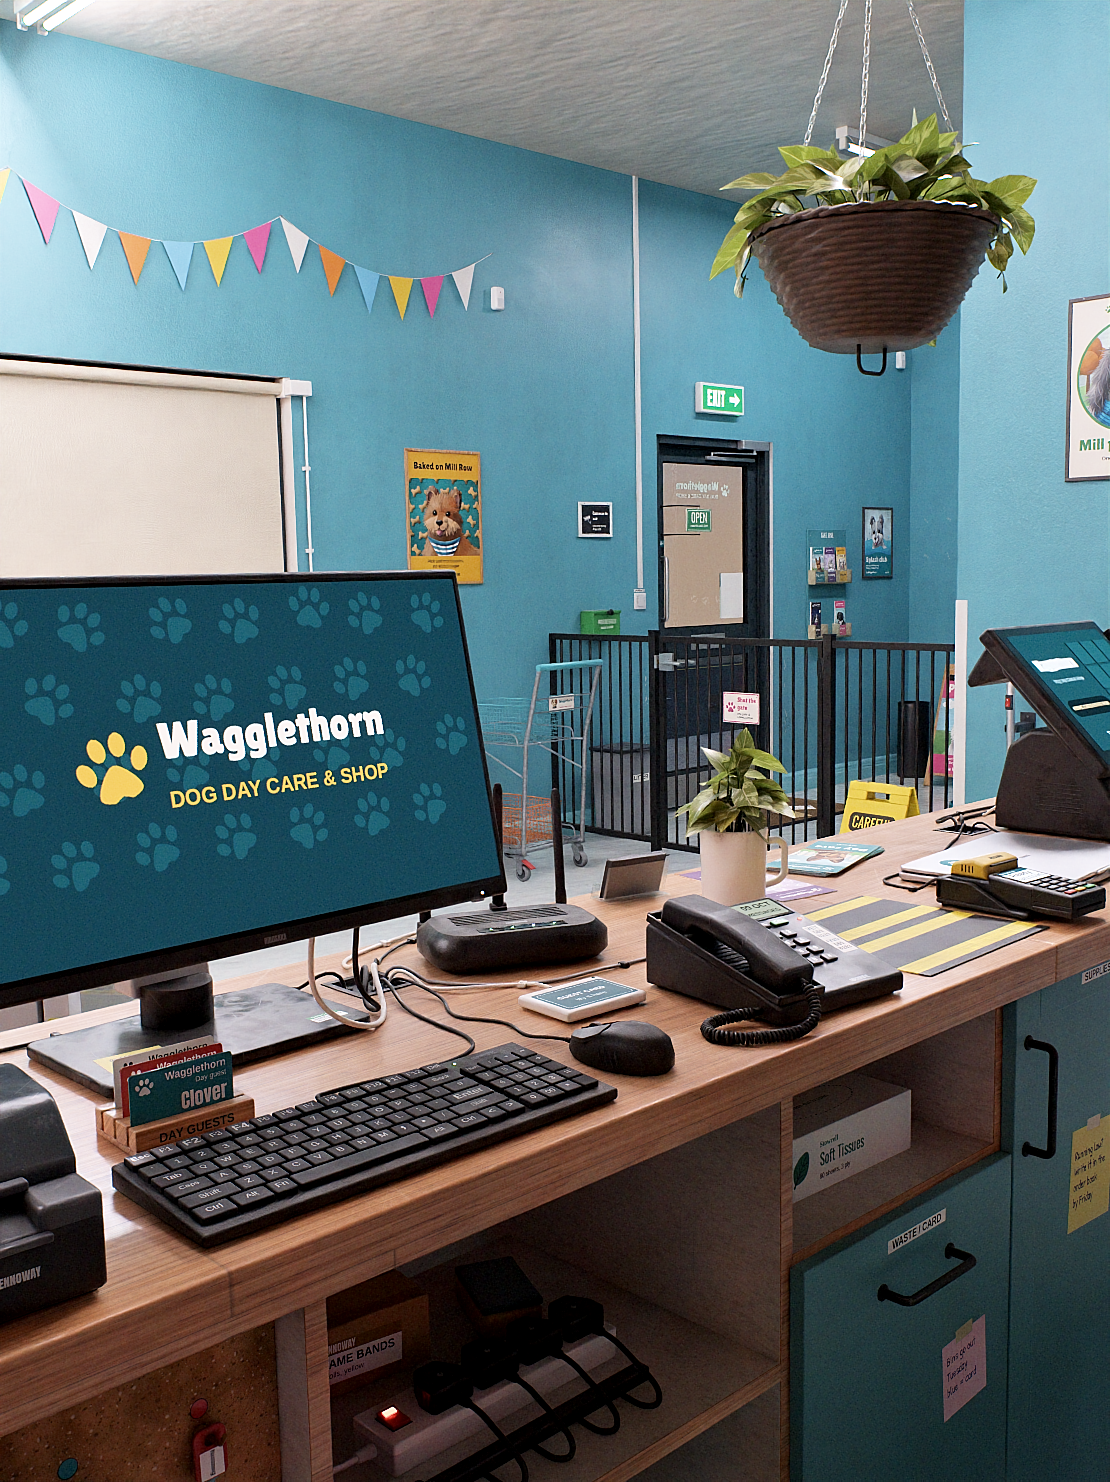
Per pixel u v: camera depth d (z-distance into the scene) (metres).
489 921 1.585
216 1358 0.999
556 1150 1.081
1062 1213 1.767
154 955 1.145
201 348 5.815
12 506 5.389
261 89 5.914
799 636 8.693
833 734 6.084
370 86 5.981
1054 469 5.077
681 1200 1.477
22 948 1.073
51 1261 0.836
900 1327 1.512
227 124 5.820
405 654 1.360
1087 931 1.663
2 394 5.336
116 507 5.675
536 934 1.547
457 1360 1.417
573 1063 1.252
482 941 1.526
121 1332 0.841
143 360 5.646
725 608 8.340
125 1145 1.074
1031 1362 1.726
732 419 8.117
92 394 5.576
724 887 1.786
